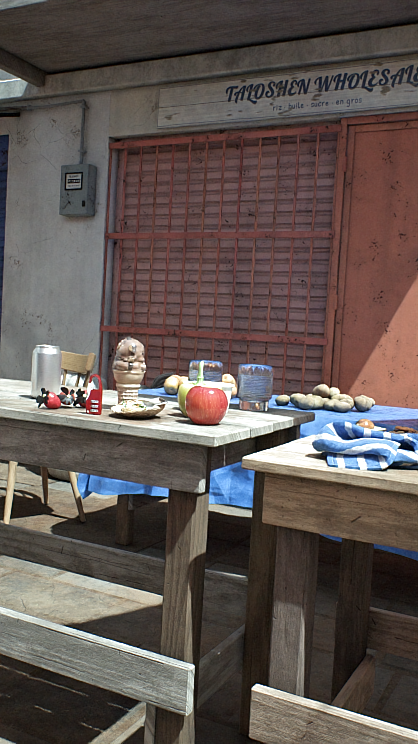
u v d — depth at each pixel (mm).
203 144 4795
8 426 1488
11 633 1498
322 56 4188
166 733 1356
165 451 1317
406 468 1203
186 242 4875
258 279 4641
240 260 4707
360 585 1589
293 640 1235
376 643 1636
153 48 4576
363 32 4075
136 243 4906
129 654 1364
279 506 1218
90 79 4939
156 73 4699
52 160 5193
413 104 4000
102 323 5051
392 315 4157
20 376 5377
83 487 3110
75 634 1424
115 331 4992
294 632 1234
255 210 4500
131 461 1352
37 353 1640
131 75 4787
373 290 4204
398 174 4123
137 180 5042
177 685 1317
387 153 4149
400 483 1108
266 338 4478
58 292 5196
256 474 1697
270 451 1301
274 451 1304
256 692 1245
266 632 1697
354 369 4267
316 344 4331
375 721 1163
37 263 5278
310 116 4302
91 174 4961
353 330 4264
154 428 1309
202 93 4597
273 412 1674
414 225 4089
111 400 1724
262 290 4630
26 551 2103
